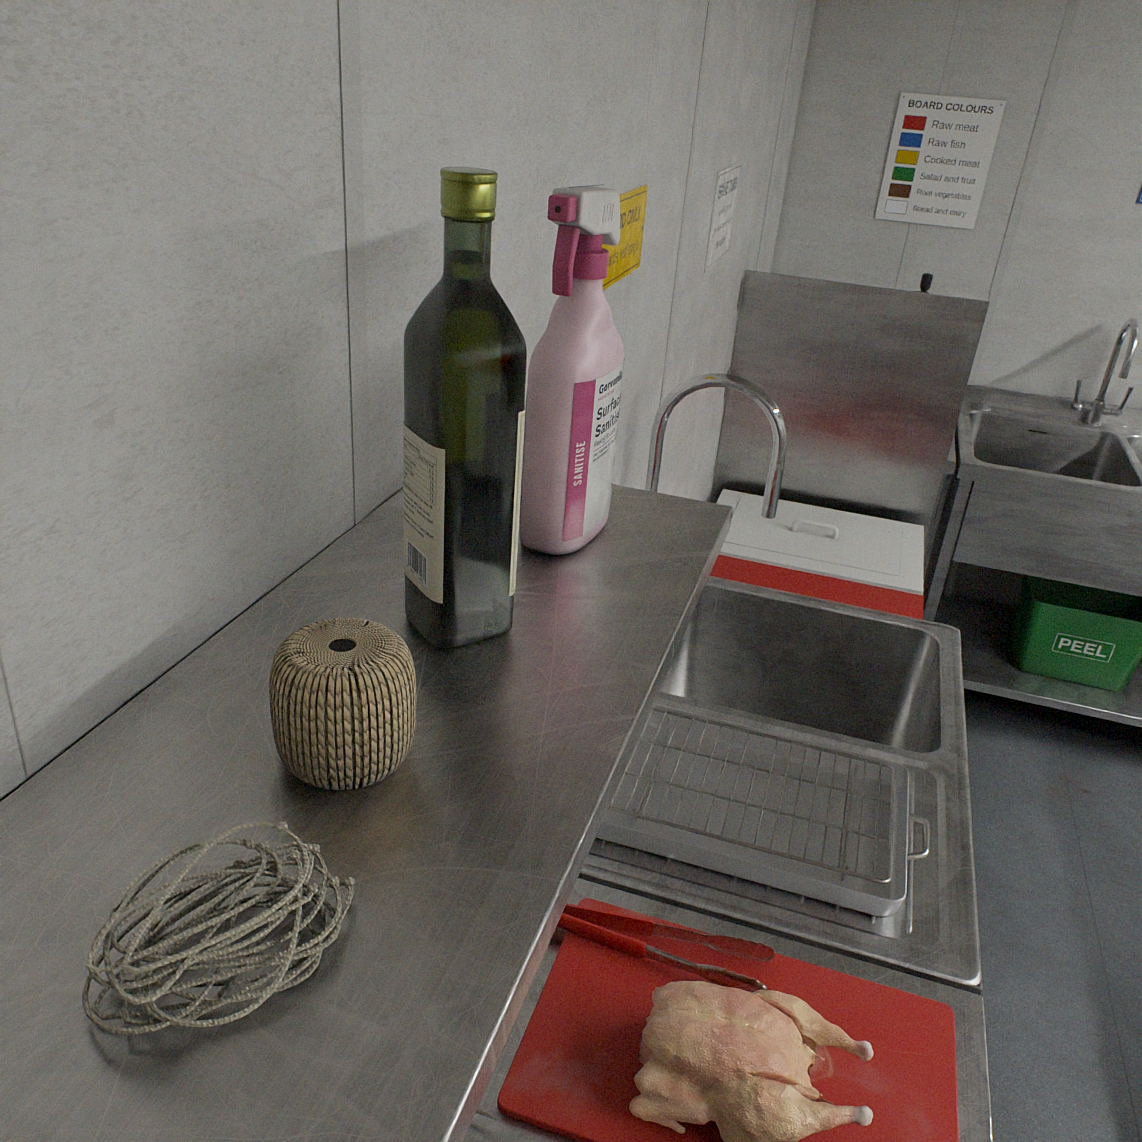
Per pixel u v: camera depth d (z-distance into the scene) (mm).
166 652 613
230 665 624
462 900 468
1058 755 3168
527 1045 1072
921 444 2818
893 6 2984
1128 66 2878
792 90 2947
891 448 2847
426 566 634
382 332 796
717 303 2419
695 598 769
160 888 430
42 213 458
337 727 501
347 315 738
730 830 1415
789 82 2846
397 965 433
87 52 465
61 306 480
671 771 1522
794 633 2055
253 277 619
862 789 1446
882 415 2816
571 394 725
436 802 526
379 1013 411
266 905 448
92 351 504
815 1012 1040
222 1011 407
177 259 550
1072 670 3155
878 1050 1100
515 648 666
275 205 626
